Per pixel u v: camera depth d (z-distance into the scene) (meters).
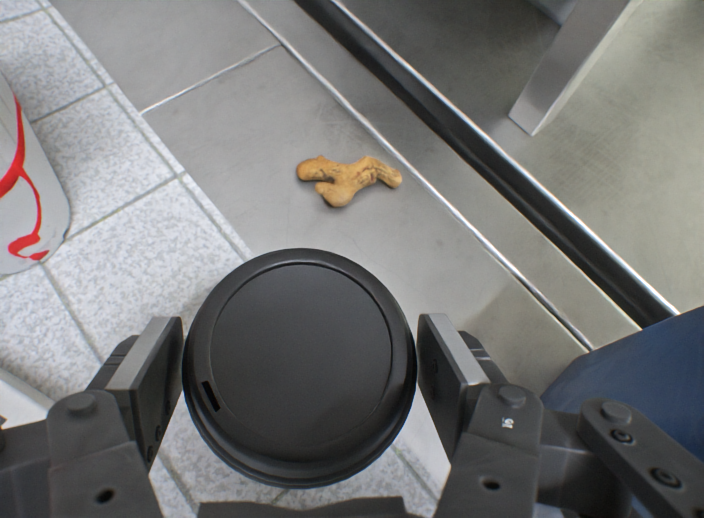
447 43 0.363
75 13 0.313
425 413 0.224
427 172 0.284
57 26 0.304
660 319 0.293
